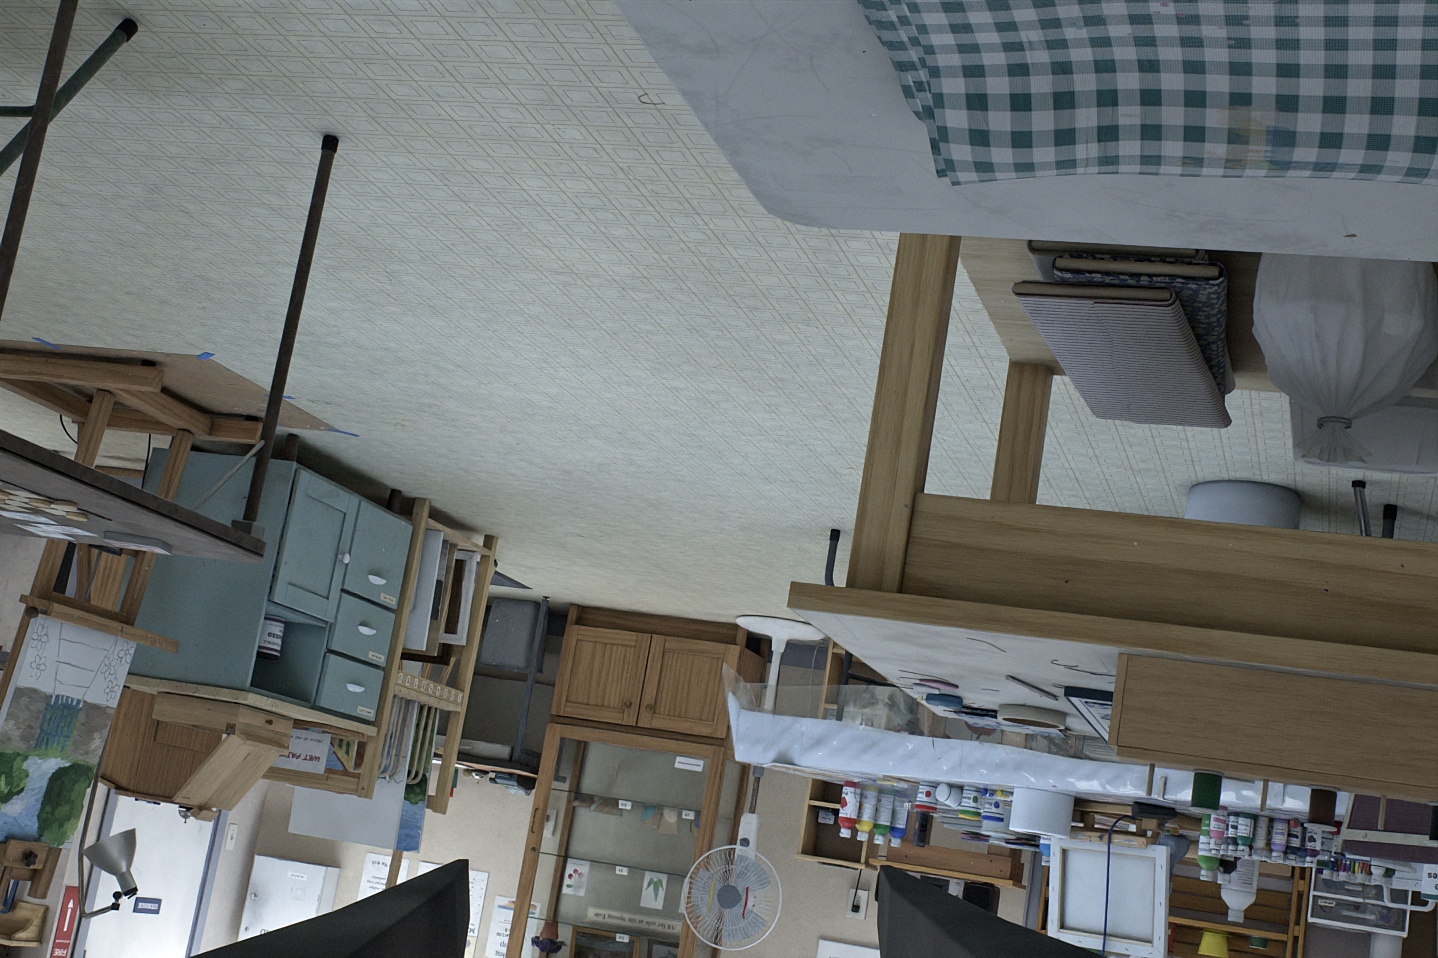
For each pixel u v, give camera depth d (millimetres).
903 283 2258
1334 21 775
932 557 2183
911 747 5369
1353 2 758
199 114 3316
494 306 4176
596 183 3327
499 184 3412
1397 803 4145
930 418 2246
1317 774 2005
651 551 6941
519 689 9016
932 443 4723
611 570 7527
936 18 817
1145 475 4687
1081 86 854
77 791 5524
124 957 8352
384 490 6614
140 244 4156
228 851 9044
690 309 3960
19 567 8310
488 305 4176
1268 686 2039
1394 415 2527
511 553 7520
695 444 5156
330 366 4967
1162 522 2120
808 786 8152
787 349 4130
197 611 5817
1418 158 835
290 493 6048
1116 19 803
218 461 5916
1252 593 2075
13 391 5570
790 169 1055
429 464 6031
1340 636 2040
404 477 6316
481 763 8430
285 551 5807
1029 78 856
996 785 5179
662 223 3473
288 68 3047
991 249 2517
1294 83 823
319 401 5397
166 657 5811
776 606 7740
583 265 3790
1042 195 1032
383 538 6370
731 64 934
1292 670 2015
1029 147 883
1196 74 833
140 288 4515
